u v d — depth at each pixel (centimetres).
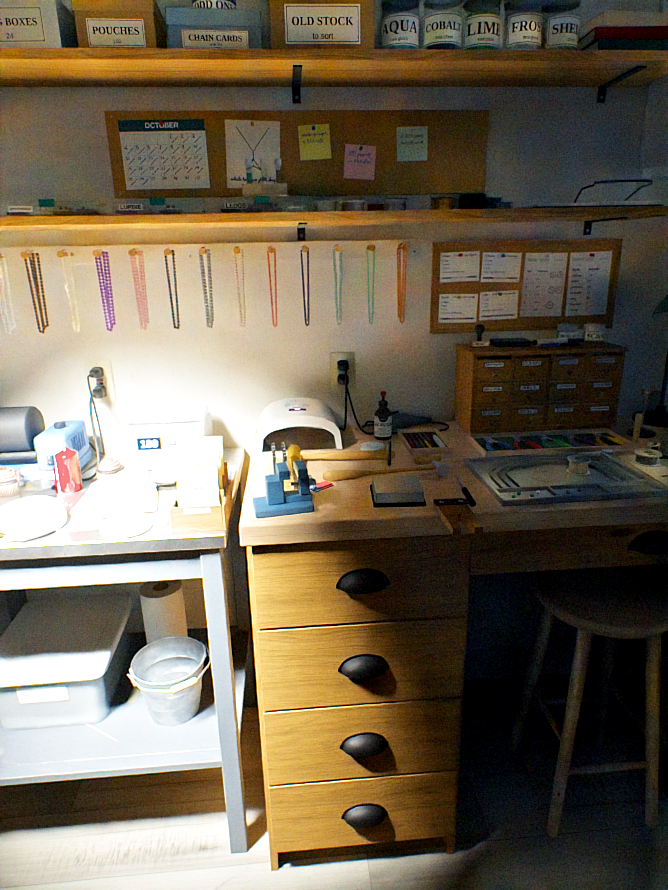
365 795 126.9
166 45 130.0
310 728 120.2
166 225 131.9
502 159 146.1
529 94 142.2
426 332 157.8
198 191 141.7
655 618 124.7
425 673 118.4
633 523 109.9
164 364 154.6
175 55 116.6
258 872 133.9
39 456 137.1
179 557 114.4
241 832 136.3
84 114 135.7
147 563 114.3
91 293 147.7
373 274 145.4
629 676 187.2
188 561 114.9
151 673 146.6
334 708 119.2
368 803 127.5
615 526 111.6
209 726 139.7
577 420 150.3
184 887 131.1
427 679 118.8
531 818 145.3
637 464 127.8
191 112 136.5
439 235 150.4
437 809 129.9
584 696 159.5
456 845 139.1
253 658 180.2
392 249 149.0
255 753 166.1
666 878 130.8
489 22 124.4
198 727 139.5
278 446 144.7
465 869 133.6
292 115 138.4
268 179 142.1
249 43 119.1
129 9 115.6
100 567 113.7
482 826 143.5
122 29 116.6
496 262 152.6
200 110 136.6
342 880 131.8
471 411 147.4
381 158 142.9
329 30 118.7
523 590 185.5
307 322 154.4
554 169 147.9
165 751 132.9
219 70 124.1
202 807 150.1
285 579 109.1
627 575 141.5
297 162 141.6
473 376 144.6
